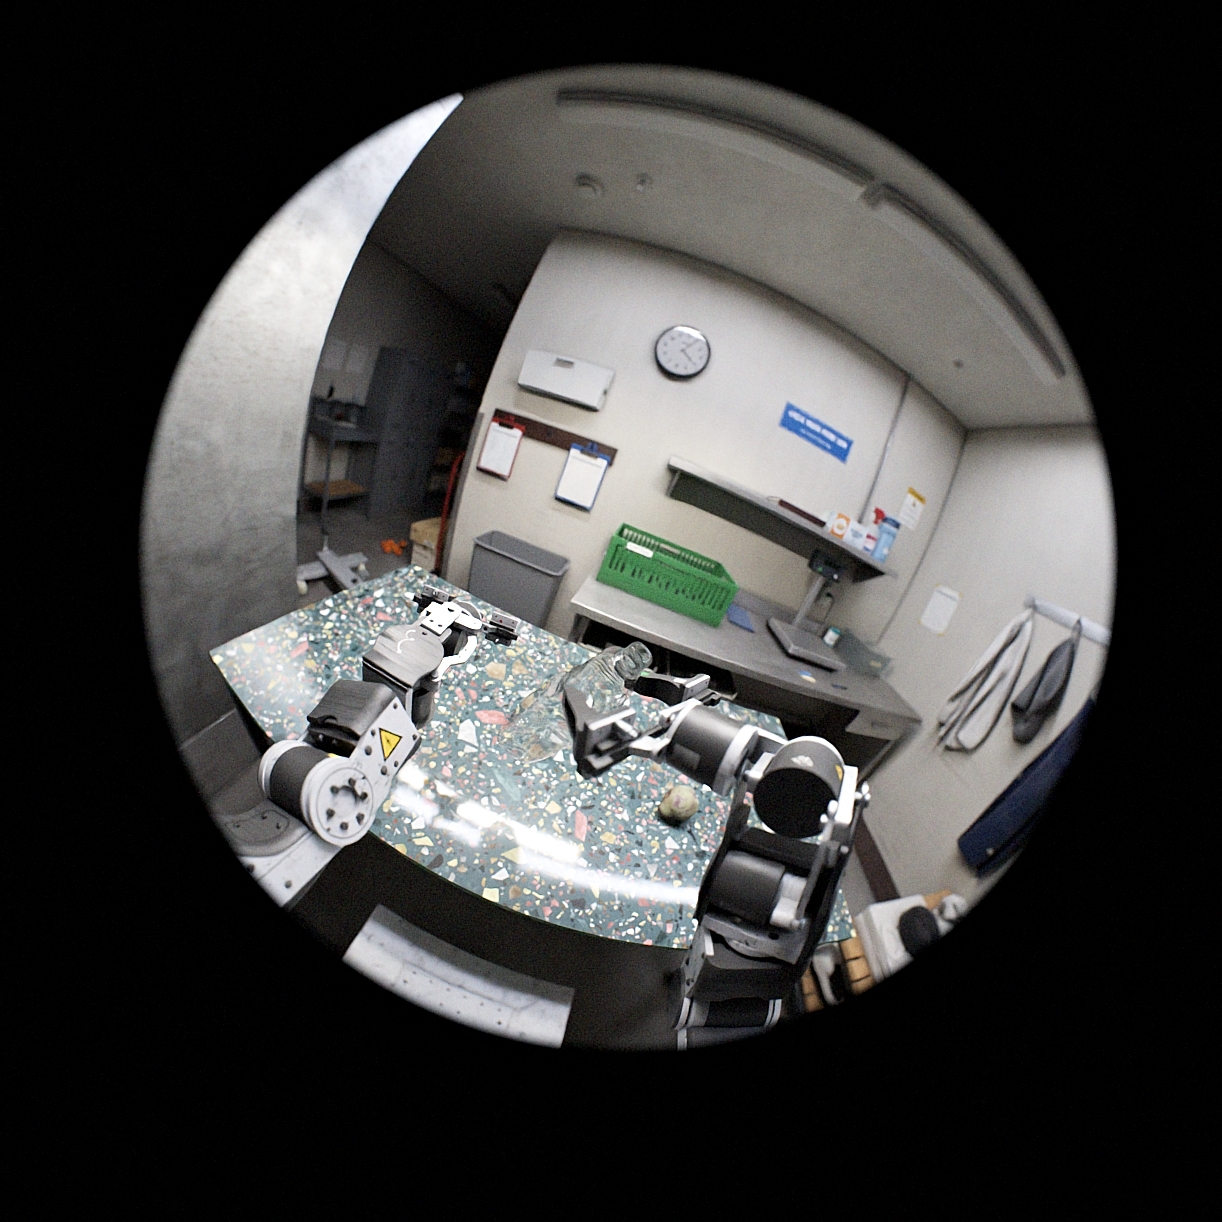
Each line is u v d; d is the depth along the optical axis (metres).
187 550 0.302
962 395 1.089
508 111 0.431
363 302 1.720
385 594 0.777
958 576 1.254
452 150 0.613
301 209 0.209
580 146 0.641
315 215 0.251
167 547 0.242
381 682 0.196
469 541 1.855
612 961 0.517
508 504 1.769
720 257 1.212
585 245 1.312
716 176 0.680
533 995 0.228
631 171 0.761
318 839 0.084
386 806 0.312
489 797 0.421
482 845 0.335
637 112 0.412
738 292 1.328
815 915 0.100
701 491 1.652
